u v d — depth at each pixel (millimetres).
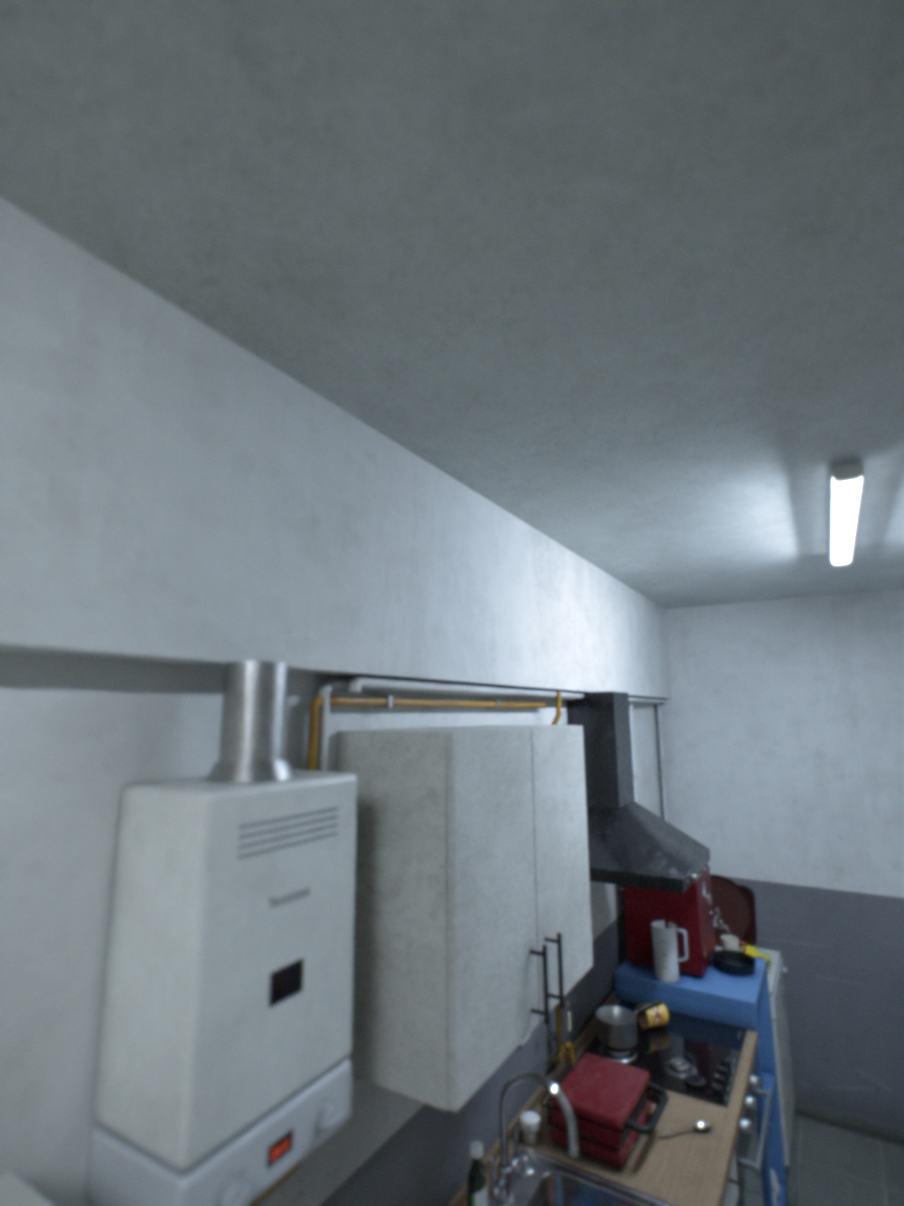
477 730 1425
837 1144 3166
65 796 924
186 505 1038
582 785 1897
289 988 971
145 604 957
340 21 625
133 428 969
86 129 739
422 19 624
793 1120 3354
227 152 770
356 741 1408
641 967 2908
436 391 1344
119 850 965
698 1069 2249
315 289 1019
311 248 929
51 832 903
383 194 833
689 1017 2633
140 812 952
